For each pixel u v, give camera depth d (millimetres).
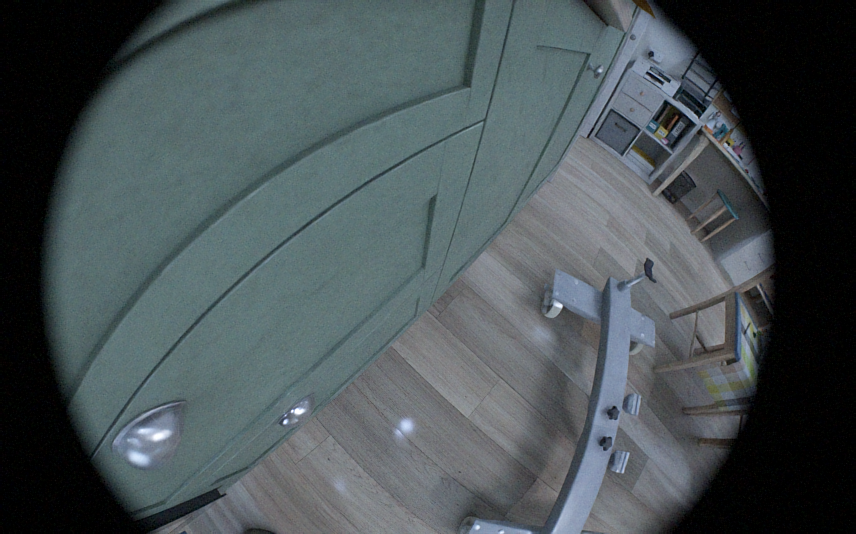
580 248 987
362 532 490
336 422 669
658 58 727
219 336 112
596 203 1146
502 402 701
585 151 1426
